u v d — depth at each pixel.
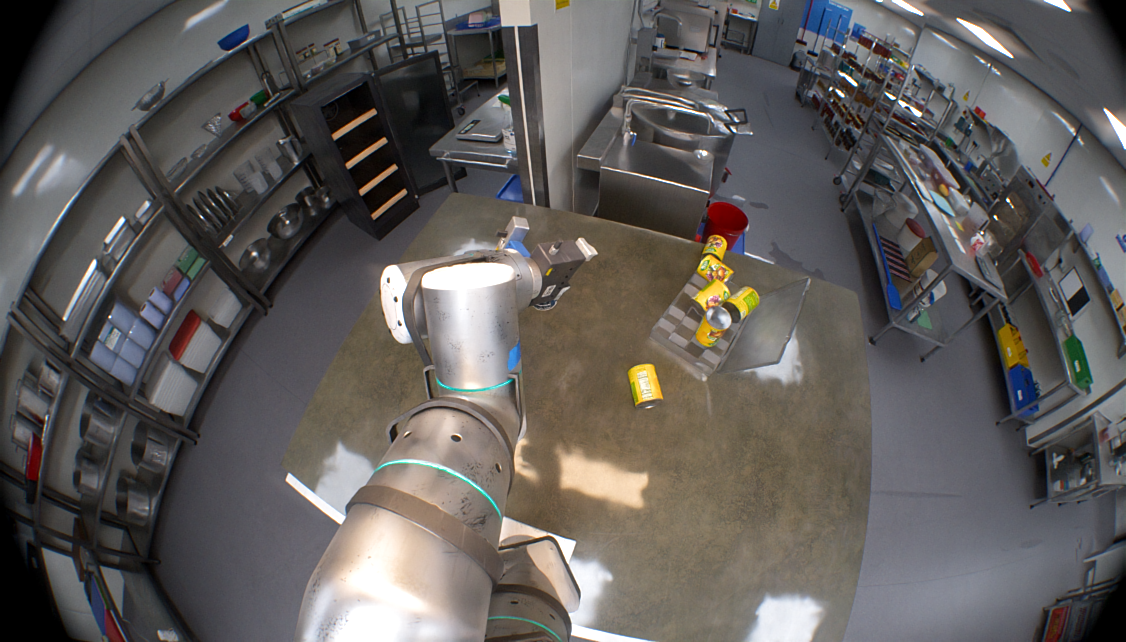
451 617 0.114
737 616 0.587
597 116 1.748
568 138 1.437
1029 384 1.162
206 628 0.634
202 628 0.617
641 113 1.449
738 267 1.198
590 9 1.127
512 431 0.303
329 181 2.127
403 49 2.389
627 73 1.981
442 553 0.143
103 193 0.617
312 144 1.799
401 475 0.183
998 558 0.741
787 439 0.848
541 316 1.084
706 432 0.876
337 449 0.827
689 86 1.821
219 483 1.283
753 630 0.556
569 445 0.866
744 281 1.162
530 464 0.837
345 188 2.003
